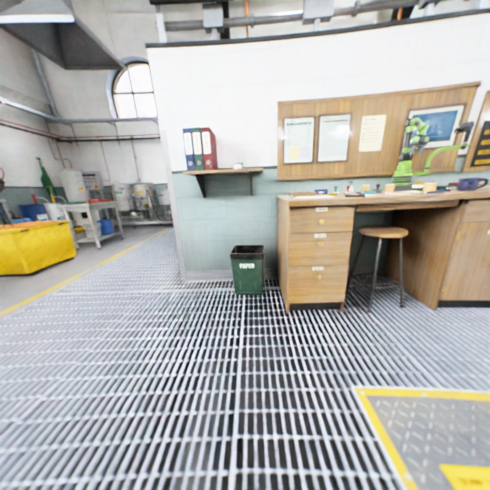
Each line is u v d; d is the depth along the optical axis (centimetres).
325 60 171.1
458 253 146.6
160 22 171.4
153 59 173.7
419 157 188.3
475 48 168.5
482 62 170.9
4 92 470.8
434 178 195.4
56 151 575.9
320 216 141.3
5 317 182.0
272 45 169.0
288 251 149.7
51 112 566.6
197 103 181.7
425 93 174.6
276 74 174.3
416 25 164.8
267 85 176.7
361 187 199.0
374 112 178.8
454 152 186.8
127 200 578.1
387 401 98.5
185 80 177.1
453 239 145.8
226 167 196.7
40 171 531.9
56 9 299.9
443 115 178.6
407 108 177.7
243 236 216.1
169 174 199.4
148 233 494.0
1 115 465.6
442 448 82.8
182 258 224.5
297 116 179.7
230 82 176.7
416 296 178.3
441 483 74.1
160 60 173.7
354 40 167.4
